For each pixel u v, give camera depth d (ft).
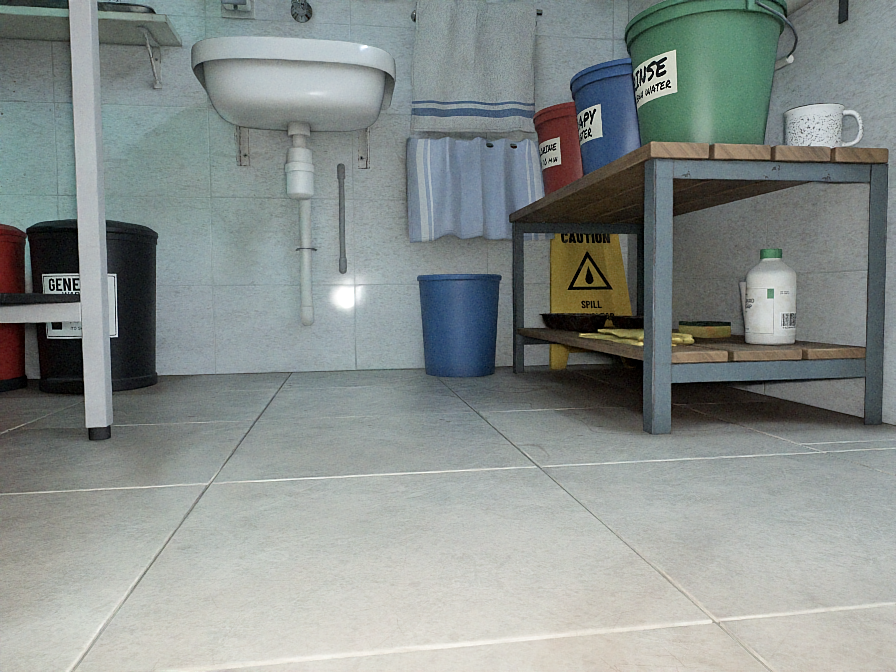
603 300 6.454
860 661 1.265
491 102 6.208
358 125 5.638
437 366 5.847
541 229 6.075
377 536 1.953
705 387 5.030
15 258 5.226
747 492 2.352
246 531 2.006
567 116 5.285
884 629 1.384
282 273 6.286
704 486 2.431
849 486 2.413
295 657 1.300
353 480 2.556
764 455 2.907
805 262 4.178
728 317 5.032
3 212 5.880
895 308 3.499
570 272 6.455
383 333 6.467
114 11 5.428
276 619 1.453
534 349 6.716
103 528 2.045
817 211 4.064
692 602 1.534
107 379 3.365
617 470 2.665
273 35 6.162
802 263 4.206
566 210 5.225
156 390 5.152
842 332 3.877
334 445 3.165
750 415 3.847
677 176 3.287
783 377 3.436
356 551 1.839
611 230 6.182
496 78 6.224
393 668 1.256
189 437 3.380
